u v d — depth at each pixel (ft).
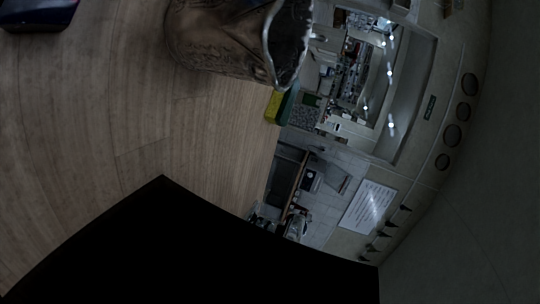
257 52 0.202
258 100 0.754
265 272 0.226
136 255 0.180
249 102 0.676
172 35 0.225
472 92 4.834
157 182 0.324
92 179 0.182
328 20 18.656
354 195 8.336
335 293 0.208
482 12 3.057
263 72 0.234
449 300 3.054
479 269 2.566
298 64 0.351
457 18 3.955
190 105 0.375
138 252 0.185
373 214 8.349
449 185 6.088
